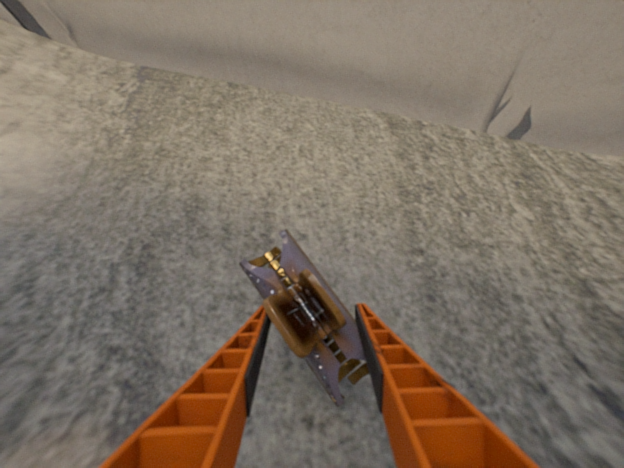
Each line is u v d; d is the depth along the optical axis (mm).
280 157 401
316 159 402
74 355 240
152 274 287
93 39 609
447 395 94
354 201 356
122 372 233
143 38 569
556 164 413
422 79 470
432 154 416
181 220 329
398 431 86
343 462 203
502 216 349
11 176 361
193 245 309
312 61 502
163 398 223
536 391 235
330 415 221
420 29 424
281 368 240
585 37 388
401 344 122
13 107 444
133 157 391
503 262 309
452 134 448
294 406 224
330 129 445
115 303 268
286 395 228
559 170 405
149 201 345
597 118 438
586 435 223
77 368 235
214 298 274
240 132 433
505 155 421
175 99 482
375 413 222
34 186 353
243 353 119
